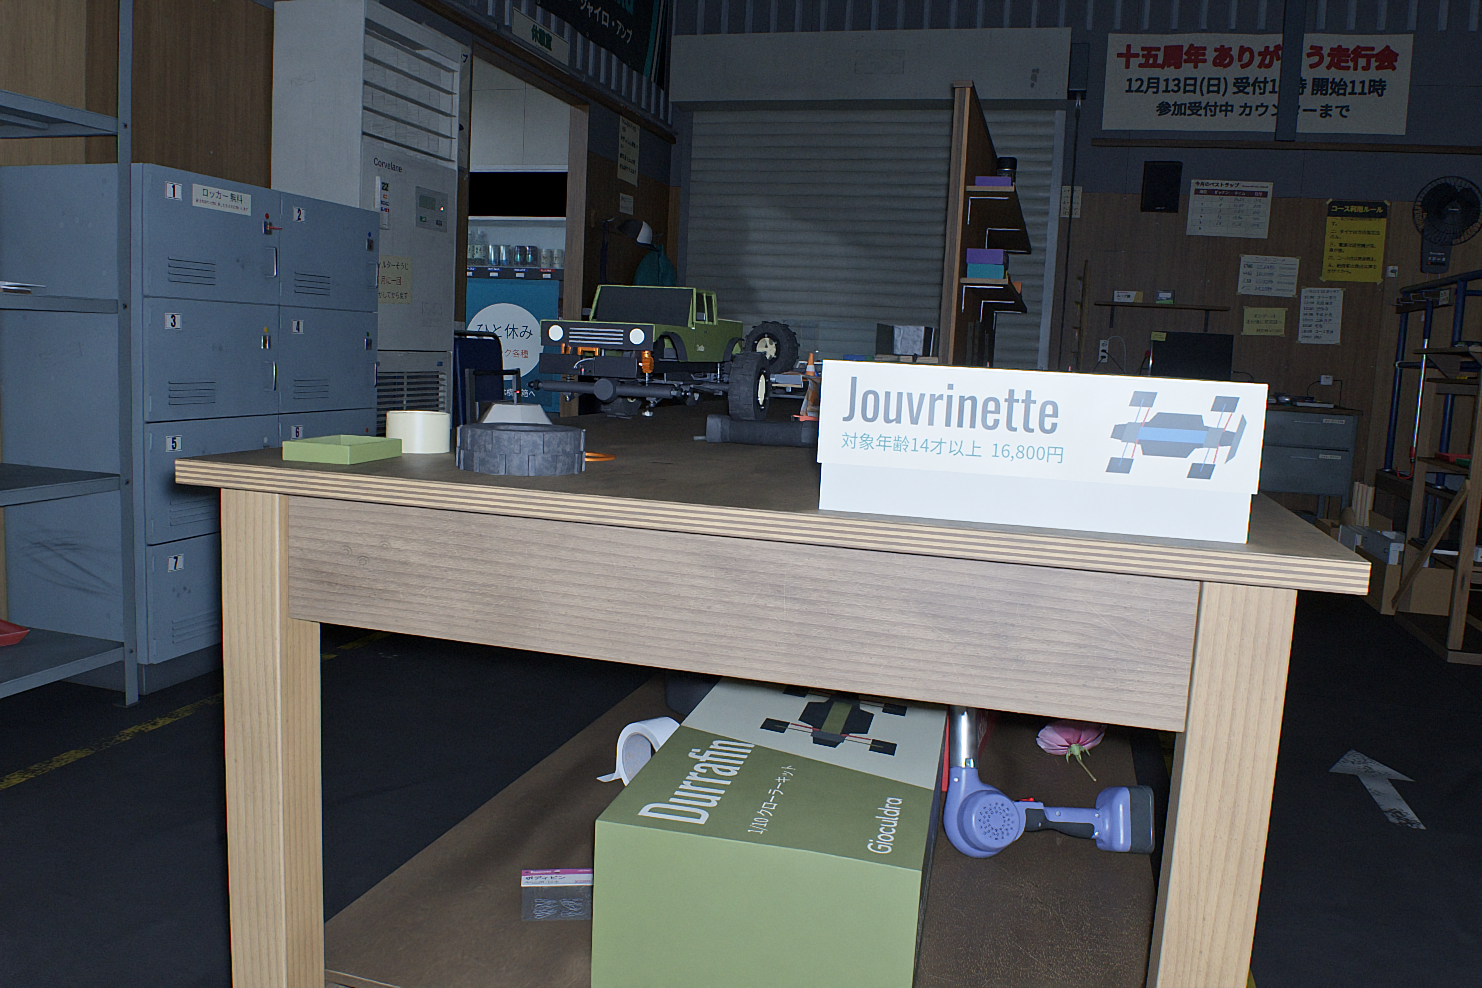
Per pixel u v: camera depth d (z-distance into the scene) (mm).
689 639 871
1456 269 5788
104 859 1770
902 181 6475
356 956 1089
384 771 2216
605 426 1530
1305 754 2566
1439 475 4533
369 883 1755
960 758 1390
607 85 5873
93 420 2532
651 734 1486
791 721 1342
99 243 2477
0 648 2398
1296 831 2122
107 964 1475
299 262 2947
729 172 6743
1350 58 5800
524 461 929
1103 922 1231
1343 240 5923
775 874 1001
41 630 2558
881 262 6556
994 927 1212
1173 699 778
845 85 6210
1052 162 6218
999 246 4546
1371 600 4311
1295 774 2432
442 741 2400
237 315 2738
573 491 849
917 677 826
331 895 1709
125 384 2414
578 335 1360
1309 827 2143
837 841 1017
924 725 1350
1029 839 1444
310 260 2990
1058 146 6200
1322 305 5984
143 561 2535
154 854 1801
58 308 2232
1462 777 2444
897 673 830
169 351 2533
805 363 2607
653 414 1849
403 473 908
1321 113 5870
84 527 2573
